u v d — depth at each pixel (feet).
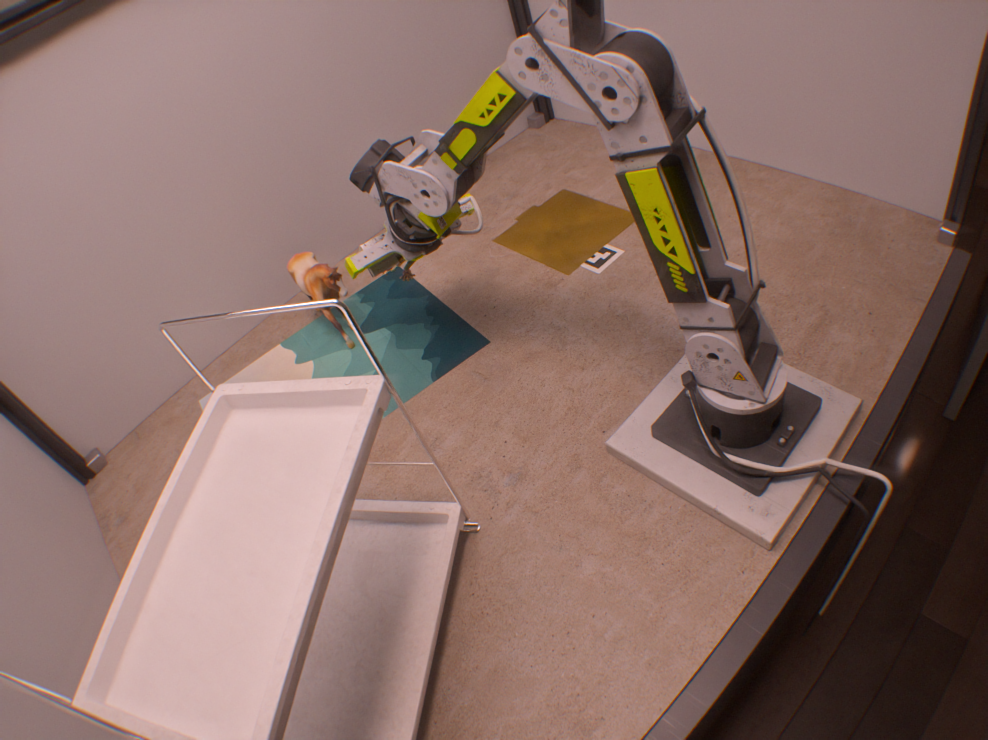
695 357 1.819
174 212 2.780
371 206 3.622
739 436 1.931
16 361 2.459
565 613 1.875
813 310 2.436
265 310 1.405
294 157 3.121
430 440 2.501
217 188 2.890
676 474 2.040
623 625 1.800
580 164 3.692
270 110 2.898
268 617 1.248
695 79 3.159
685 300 1.671
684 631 1.735
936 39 2.027
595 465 2.221
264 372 3.097
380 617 1.927
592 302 2.810
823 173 2.968
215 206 2.926
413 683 1.683
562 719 1.651
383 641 1.866
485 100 1.495
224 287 3.164
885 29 2.167
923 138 2.383
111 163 2.440
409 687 1.742
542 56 1.308
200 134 2.695
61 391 2.695
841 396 2.057
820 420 2.019
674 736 1.543
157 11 2.256
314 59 2.928
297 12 2.732
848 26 2.289
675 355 2.471
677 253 1.551
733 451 1.983
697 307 1.680
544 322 2.801
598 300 2.809
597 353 2.589
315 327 3.239
